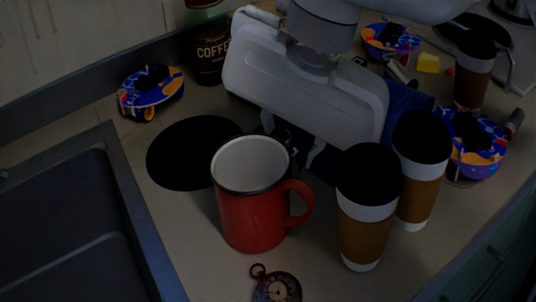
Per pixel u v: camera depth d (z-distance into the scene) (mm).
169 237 454
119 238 659
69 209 608
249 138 446
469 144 468
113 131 621
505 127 525
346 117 422
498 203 446
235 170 461
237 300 388
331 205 473
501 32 756
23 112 626
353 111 419
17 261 581
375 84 408
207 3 622
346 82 396
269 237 417
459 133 491
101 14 654
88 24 648
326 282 396
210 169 405
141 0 686
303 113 442
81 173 600
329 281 396
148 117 630
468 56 525
